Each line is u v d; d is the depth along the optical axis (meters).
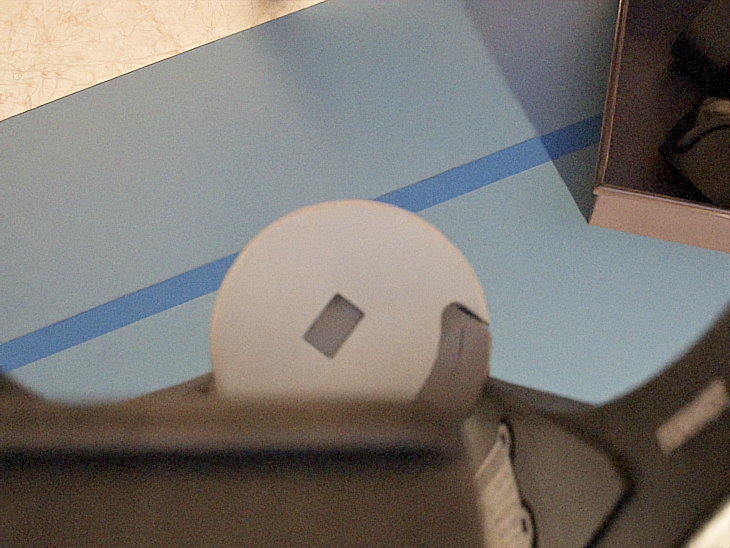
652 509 0.056
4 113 0.441
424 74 0.427
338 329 0.110
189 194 0.406
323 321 0.110
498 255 0.370
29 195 0.417
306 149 0.411
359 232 0.109
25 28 0.384
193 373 0.359
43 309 0.383
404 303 0.108
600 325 0.348
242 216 0.396
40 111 0.445
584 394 0.335
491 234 0.376
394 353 0.108
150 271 0.386
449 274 0.109
